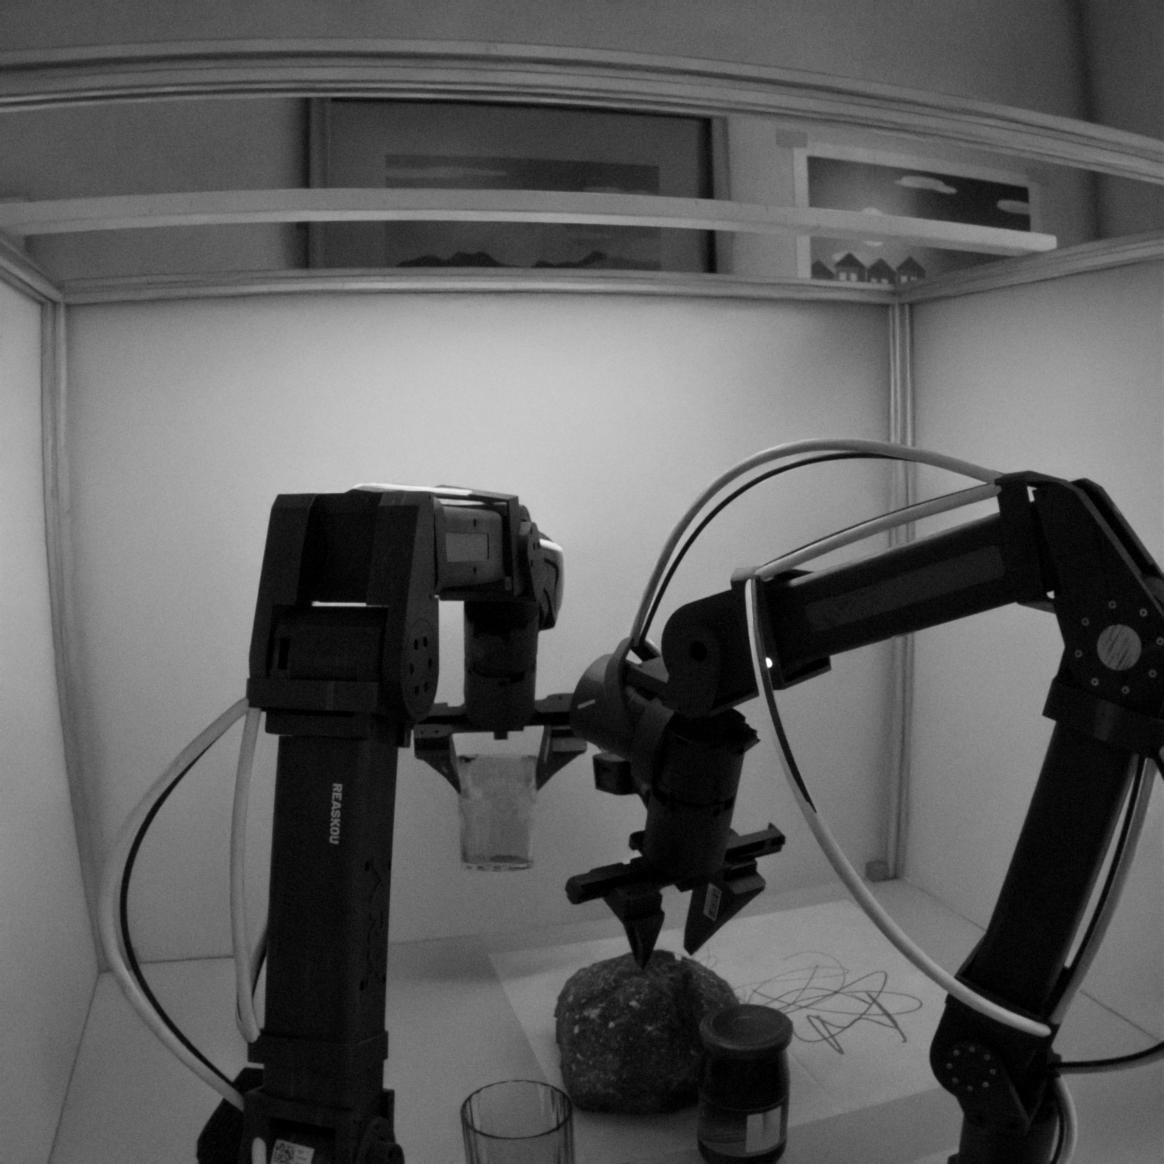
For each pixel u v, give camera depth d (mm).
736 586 653
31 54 358
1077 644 542
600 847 1109
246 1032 502
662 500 1087
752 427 1107
